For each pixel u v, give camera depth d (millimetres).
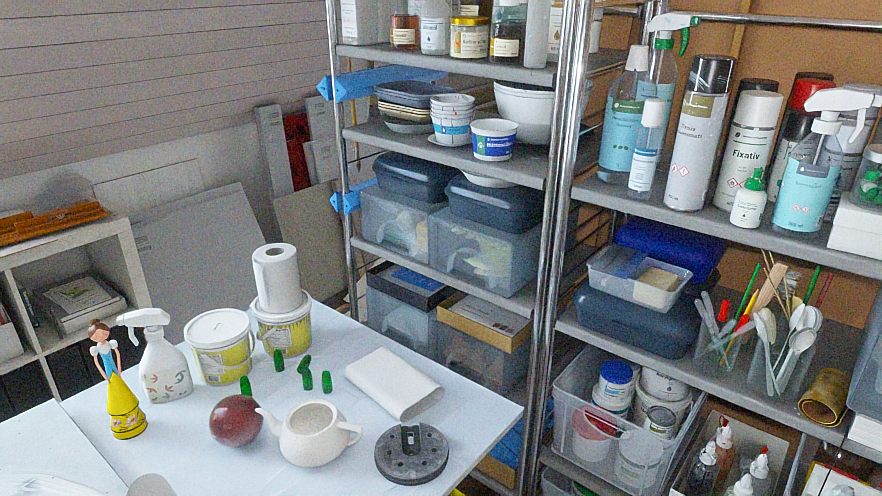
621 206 1015
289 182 2870
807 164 823
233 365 1221
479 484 1760
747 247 1337
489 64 1089
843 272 1230
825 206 846
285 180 2848
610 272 1102
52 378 2008
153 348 1138
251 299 2662
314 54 2570
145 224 2377
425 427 1103
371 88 1409
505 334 1376
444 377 1268
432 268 1404
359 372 1227
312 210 2911
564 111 1024
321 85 1388
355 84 1371
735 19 1119
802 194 841
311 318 1473
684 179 939
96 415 1155
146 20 1789
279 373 1276
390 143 1326
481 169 1184
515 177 1137
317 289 2975
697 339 1149
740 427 1356
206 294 2516
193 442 1092
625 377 1374
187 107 2344
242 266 2653
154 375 1150
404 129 1362
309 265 2923
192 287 2447
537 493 1754
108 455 1062
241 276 2643
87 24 1666
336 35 1322
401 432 1104
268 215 3030
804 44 1129
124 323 1101
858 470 1195
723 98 875
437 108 1246
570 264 1429
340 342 1381
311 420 1119
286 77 2603
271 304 1265
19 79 1696
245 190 2872
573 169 1056
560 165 1076
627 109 1003
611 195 1026
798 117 926
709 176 941
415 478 996
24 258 1824
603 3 1040
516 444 1596
